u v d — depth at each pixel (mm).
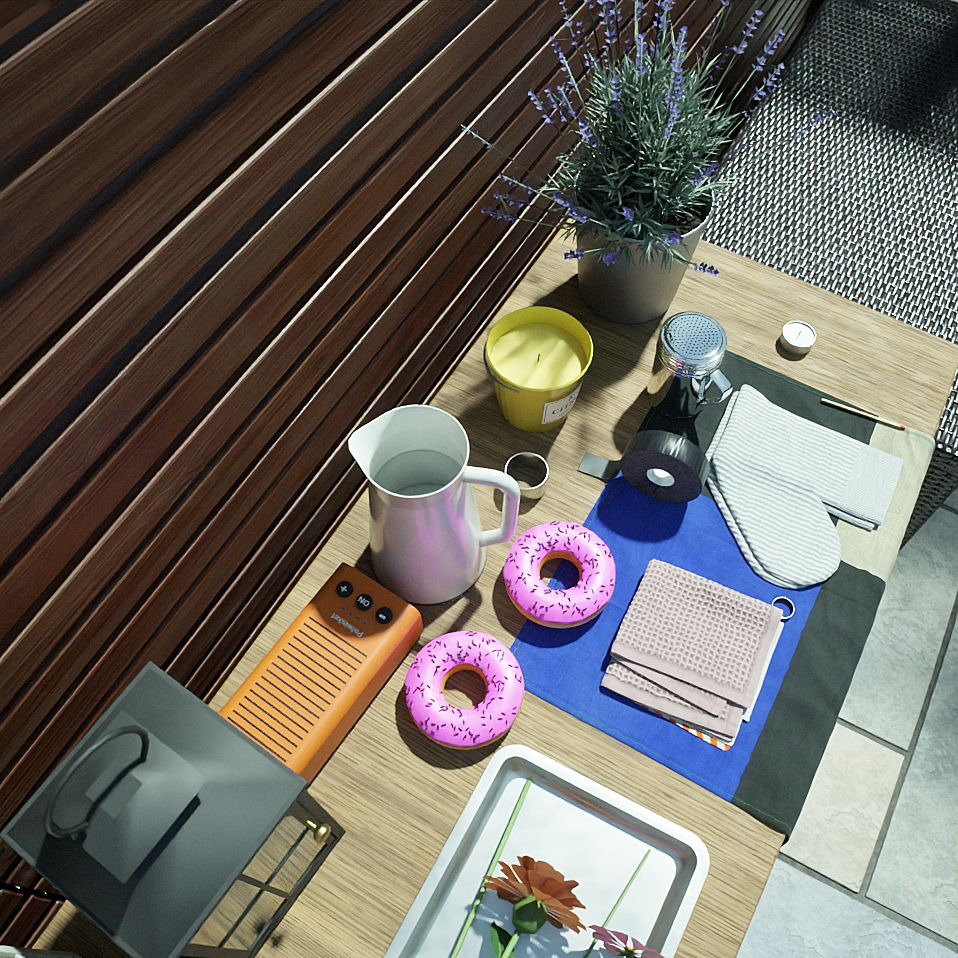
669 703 780
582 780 735
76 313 549
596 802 735
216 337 688
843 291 1400
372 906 701
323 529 1048
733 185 1530
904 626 1742
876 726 1638
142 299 585
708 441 932
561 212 1298
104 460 629
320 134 682
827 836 1536
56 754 725
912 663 1702
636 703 788
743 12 1769
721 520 884
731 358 989
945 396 966
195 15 532
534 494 880
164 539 737
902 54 1743
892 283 1414
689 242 902
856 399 963
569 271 1058
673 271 938
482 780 735
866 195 1521
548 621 800
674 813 740
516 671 771
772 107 1643
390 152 801
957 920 1461
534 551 828
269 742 711
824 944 1444
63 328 543
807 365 987
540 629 825
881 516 873
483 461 920
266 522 895
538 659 810
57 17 438
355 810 740
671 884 709
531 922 655
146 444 660
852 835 1536
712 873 714
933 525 1860
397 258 895
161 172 551
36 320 512
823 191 1525
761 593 843
